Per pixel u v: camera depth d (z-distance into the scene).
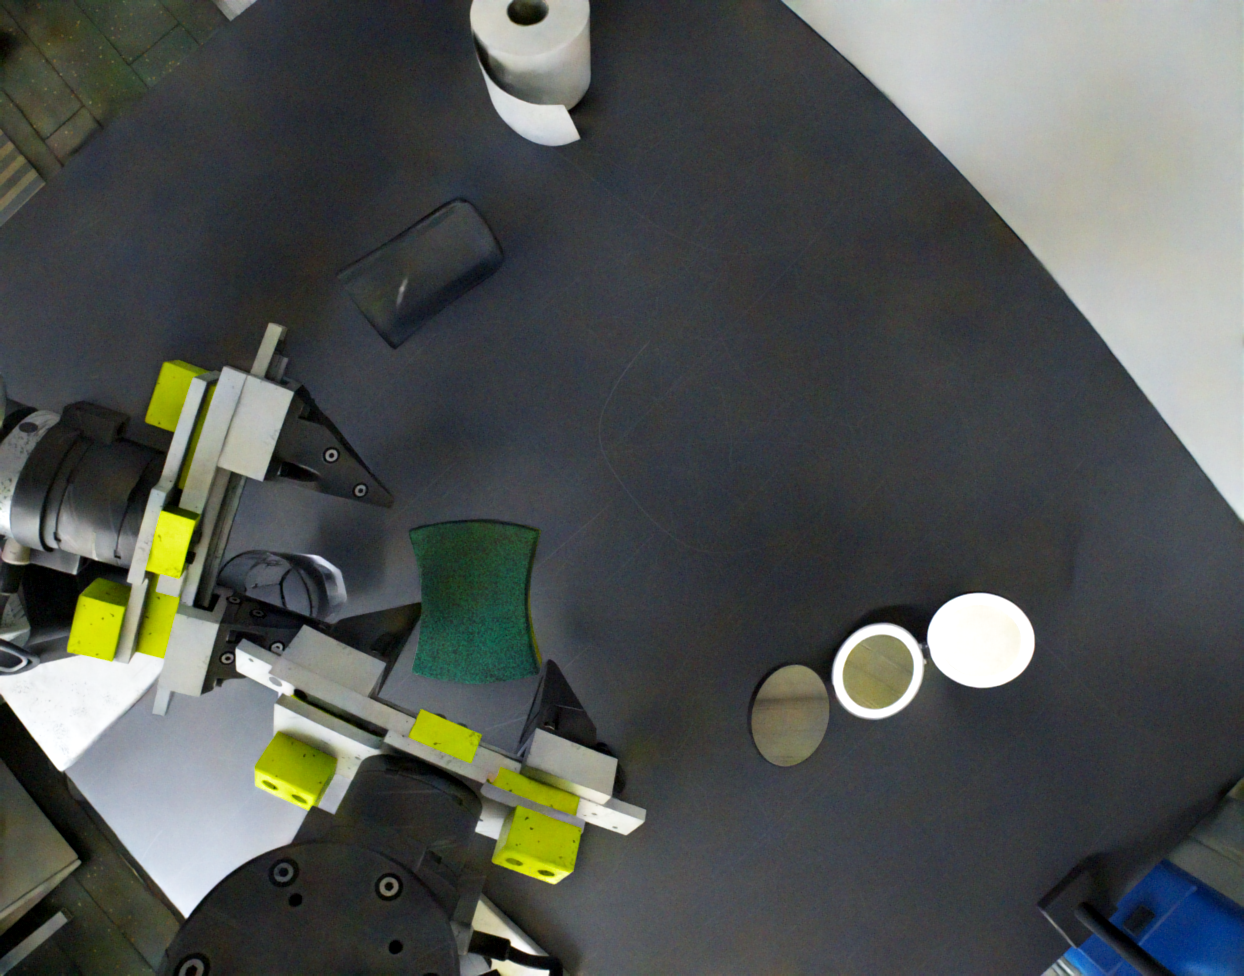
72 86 1.243
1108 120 0.360
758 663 0.485
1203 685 0.483
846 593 0.487
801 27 0.507
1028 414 0.493
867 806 0.480
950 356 0.494
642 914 0.476
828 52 0.506
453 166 0.501
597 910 0.477
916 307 0.496
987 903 0.476
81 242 0.499
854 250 0.498
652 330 0.495
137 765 0.481
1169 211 0.368
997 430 0.492
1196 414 0.459
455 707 0.484
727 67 0.505
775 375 0.494
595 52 0.505
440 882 0.190
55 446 0.200
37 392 0.494
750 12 0.507
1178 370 0.447
